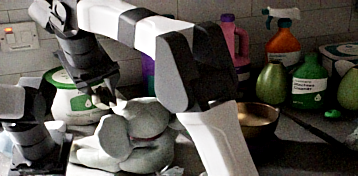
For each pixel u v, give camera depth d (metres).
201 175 1.095
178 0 1.484
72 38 0.912
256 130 1.137
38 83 0.915
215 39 0.752
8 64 1.434
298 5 1.604
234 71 0.772
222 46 0.760
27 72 1.461
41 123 0.893
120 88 1.549
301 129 1.318
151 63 1.371
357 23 1.700
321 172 1.150
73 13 0.856
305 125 1.194
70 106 1.321
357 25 1.704
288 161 1.191
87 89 1.019
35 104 0.834
